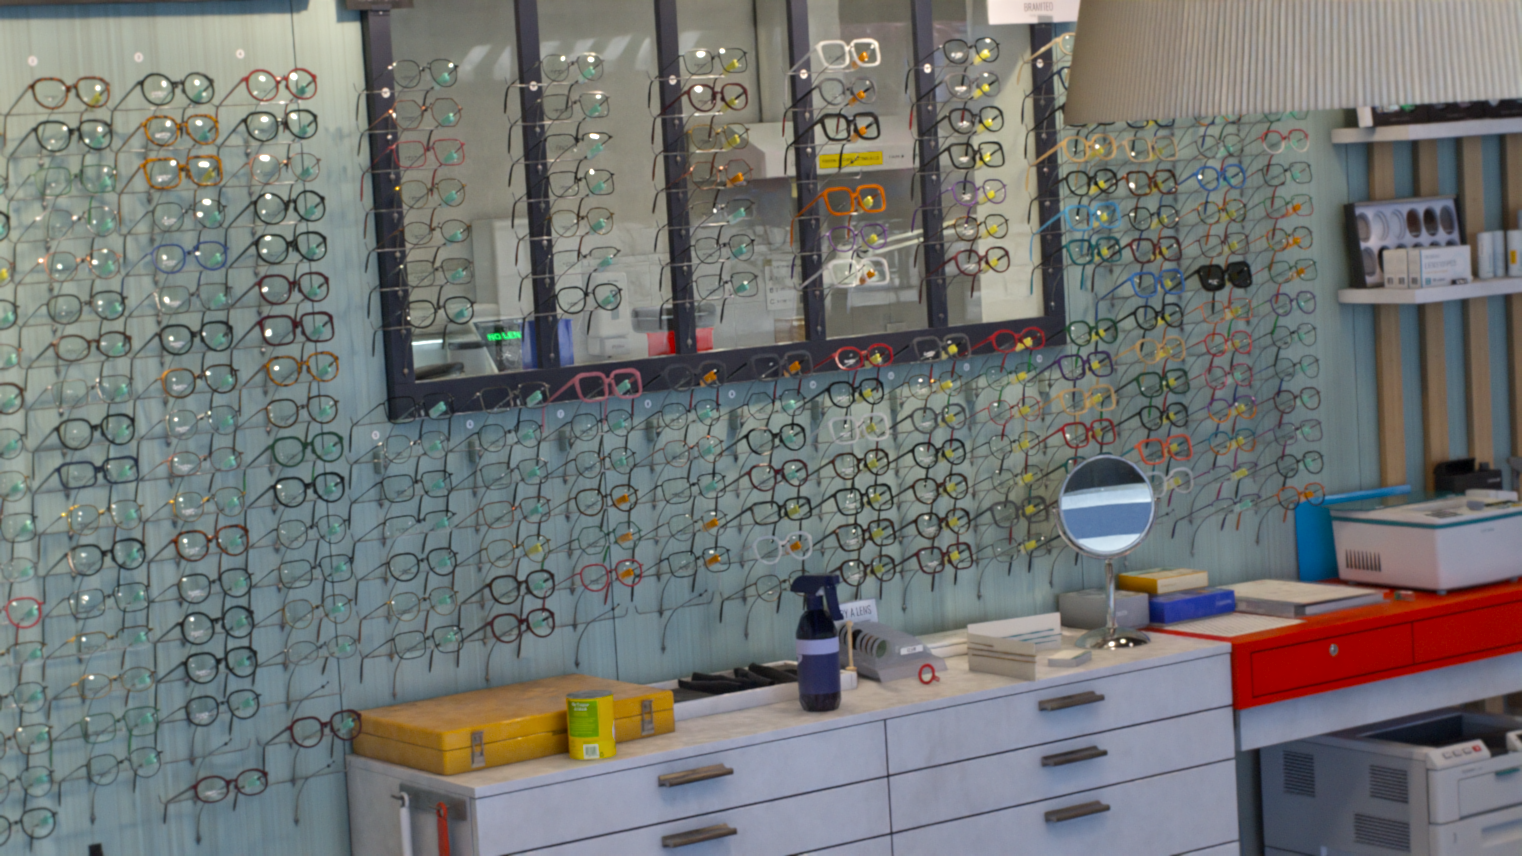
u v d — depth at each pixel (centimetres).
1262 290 646.5
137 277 503.2
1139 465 628.8
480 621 542.2
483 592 541.7
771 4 958.2
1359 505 646.8
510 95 918.6
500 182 917.8
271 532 505.2
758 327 972.0
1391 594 632.7
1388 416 666.2
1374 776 625.0
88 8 496.7
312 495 522.6
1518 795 624.8
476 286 911.9
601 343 930.5
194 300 509.0
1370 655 605.8
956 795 549.7
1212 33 273.2
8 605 478.9
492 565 538.1
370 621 529.8
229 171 511.7
